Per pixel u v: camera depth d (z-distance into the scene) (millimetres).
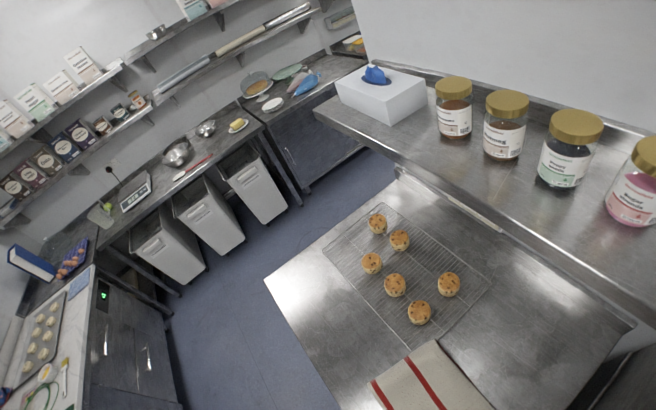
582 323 595
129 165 2186
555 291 670
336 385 725
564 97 408
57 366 1116
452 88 440
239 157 2621
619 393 418
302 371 1628
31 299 1633
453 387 604
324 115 736
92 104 1807
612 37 299
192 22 1675
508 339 645
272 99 2109
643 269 256
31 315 1498
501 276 758
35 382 1094
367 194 2428
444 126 495
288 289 995
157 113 2110
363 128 632
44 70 1534
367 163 2691
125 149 2105
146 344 1587
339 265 990
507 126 423
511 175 411
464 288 780
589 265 285
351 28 2592
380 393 641
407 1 555
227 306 2147
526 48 413
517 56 437
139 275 2398
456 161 472
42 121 1476
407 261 908
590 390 553
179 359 1953
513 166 421
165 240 2003
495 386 589
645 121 321
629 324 509
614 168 348
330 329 845
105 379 1183
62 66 1583
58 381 1051
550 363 572
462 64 554
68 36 1519
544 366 573
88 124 1856
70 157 1752
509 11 395
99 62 1699
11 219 1727
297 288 985
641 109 317
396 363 695
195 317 2176
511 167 421
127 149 2114
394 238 910
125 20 1654
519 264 758
